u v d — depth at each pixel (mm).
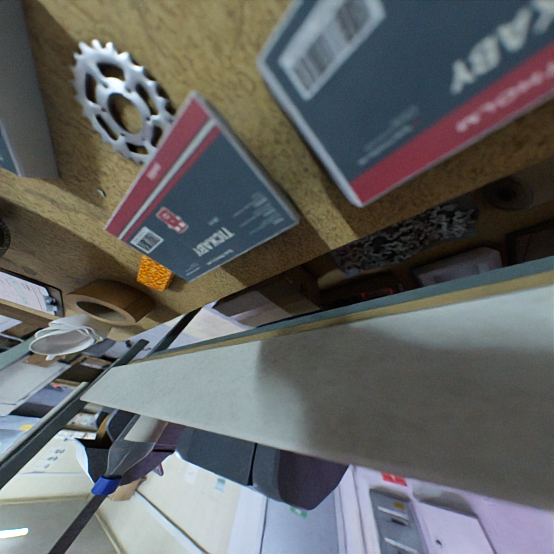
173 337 670
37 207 189
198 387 190
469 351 86
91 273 274
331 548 1376
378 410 87
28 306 414
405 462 69
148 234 127
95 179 156
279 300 647
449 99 61
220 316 1821
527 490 52
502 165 112
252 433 114
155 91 105
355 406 94
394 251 573
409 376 92
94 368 4222
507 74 55
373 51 56
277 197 95
